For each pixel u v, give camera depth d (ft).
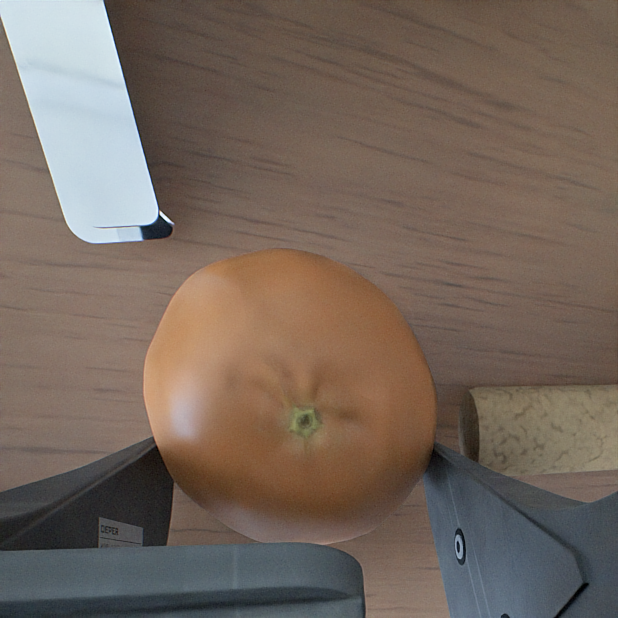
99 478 0.326
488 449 0.511
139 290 0.463
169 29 0.421
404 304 0.526
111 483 0.335
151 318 0.471
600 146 0.536
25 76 0.392
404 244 0.511
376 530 0.583
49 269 0.442
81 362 0.466
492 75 0.492
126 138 0.375
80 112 0.364
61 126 0.364
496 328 0.558
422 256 0.519
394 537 0.591
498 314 0.554
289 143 0.464
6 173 0.418
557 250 0.553
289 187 0.473
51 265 0.442
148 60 0.423
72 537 0.285
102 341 0.466
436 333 0.542
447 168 0.503
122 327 0.467
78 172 0.373
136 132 0.376
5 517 0.233
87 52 0.357
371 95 0.470
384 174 0.490
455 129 0.496
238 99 0.445
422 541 0.601
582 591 0.265
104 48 0.359
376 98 0.472
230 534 0.541
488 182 0.516
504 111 0.503
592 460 0.551
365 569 0.592
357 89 0.466
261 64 0.443
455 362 0.556
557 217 0.544
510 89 0.499
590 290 0.574
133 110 0.376
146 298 0.466
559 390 0.540
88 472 0.332
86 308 0.456
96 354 0.467
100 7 0.353
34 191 0.426
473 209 0.519
